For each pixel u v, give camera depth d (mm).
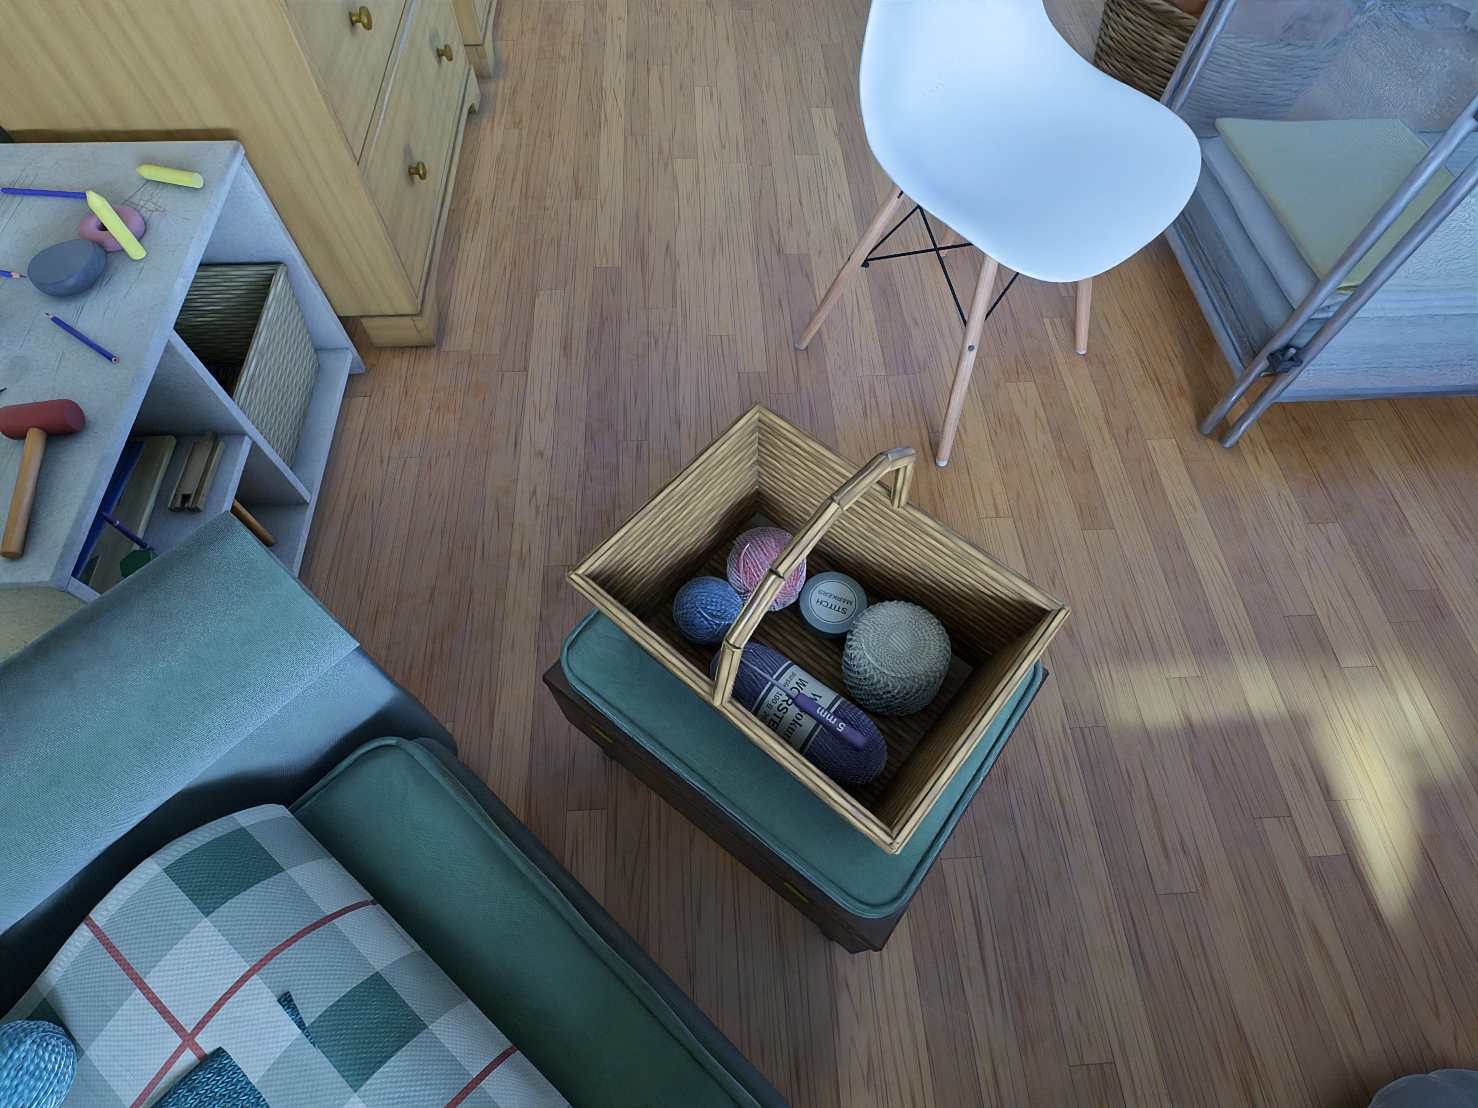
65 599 774
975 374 1499
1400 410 1480
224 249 1209
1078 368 1513
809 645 797
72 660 526
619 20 2092
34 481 780
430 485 1343
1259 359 1278
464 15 1825
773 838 723
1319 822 1099
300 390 1297
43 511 779
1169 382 1500
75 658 529
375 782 694
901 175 1077
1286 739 1157
